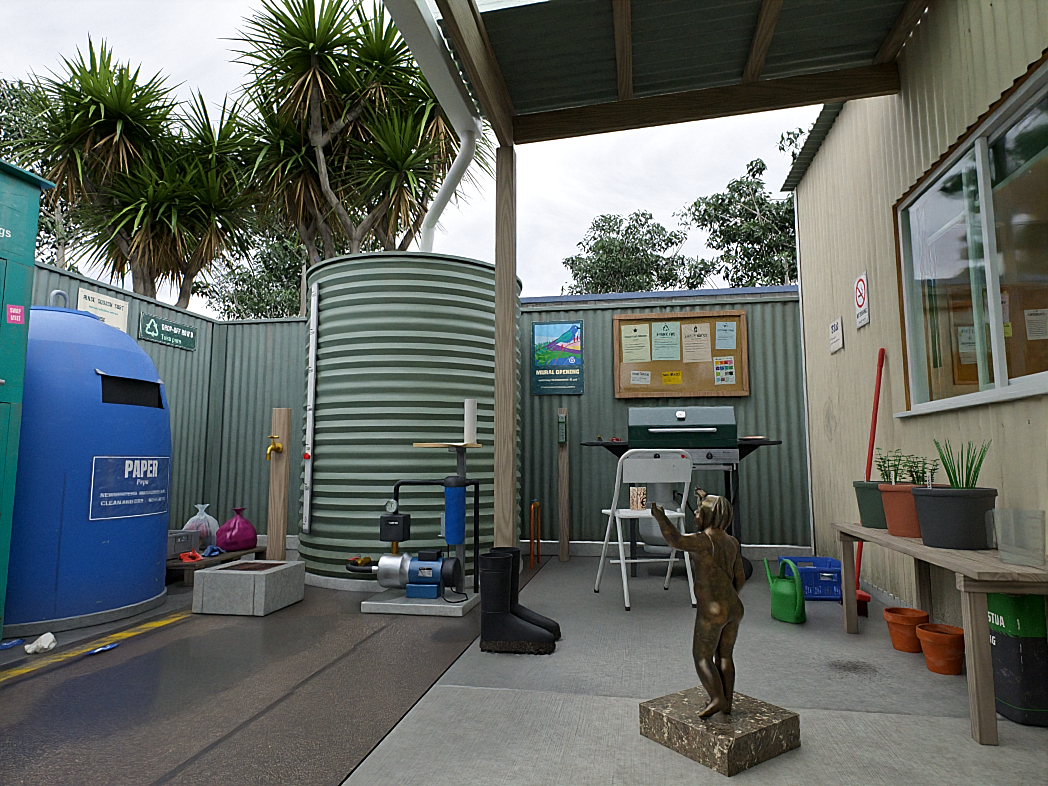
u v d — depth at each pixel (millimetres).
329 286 4021
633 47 2907
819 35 2870
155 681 2162
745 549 4775
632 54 2935
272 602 3134
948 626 2321
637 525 4945
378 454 3740
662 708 1712
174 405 5177
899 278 3102
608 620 2977
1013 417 2155
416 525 3714
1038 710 1786
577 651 2495
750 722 1620
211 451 5598
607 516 4992
